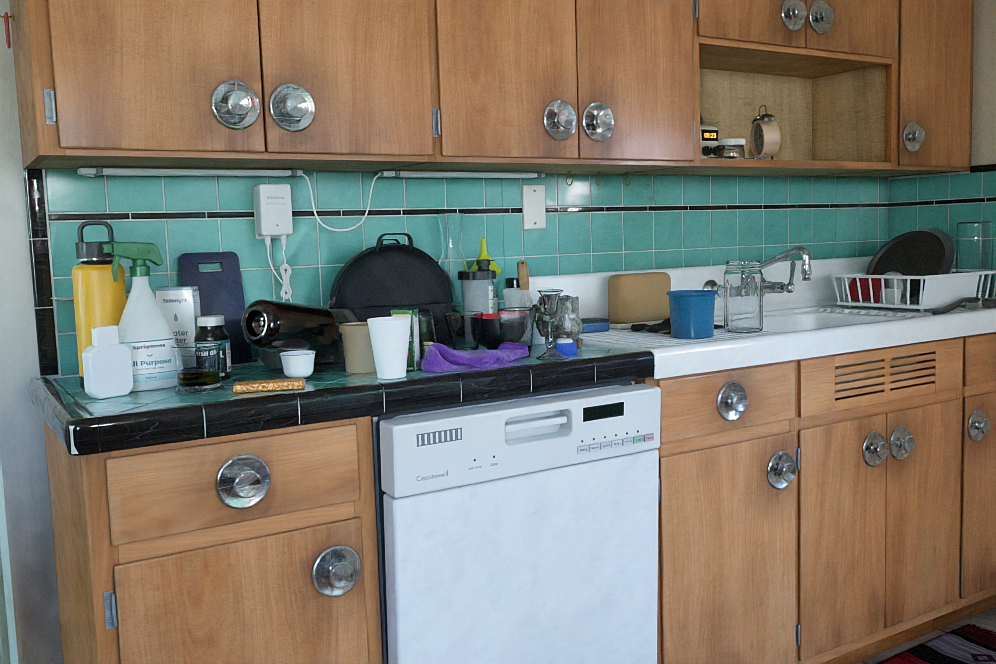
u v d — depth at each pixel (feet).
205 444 4.795
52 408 4.916
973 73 9.449
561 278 7.981
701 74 8.800
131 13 5.220
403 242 7.286
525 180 7.842
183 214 6.395
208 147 5.490
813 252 9.785
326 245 6.955
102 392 5.116
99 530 4.573
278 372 5.780
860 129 9.157
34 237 5.917
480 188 7.617
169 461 4.693
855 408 7.552
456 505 5.402
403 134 6.144
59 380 5.935
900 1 8.752
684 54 7.373
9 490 5.974
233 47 5.528
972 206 9.538
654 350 6.278
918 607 8.129
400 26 6.081
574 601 5.942
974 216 9.529
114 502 4.568
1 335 5.891
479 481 5.458
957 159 9.353
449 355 5.905
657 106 7.264
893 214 10.321
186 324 5.819
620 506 6.065
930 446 8.063
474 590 5.529
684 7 7.341
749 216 9.256
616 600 6.130
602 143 7.008
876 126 9.002
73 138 5.108
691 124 7.461
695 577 6.683
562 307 6.598
